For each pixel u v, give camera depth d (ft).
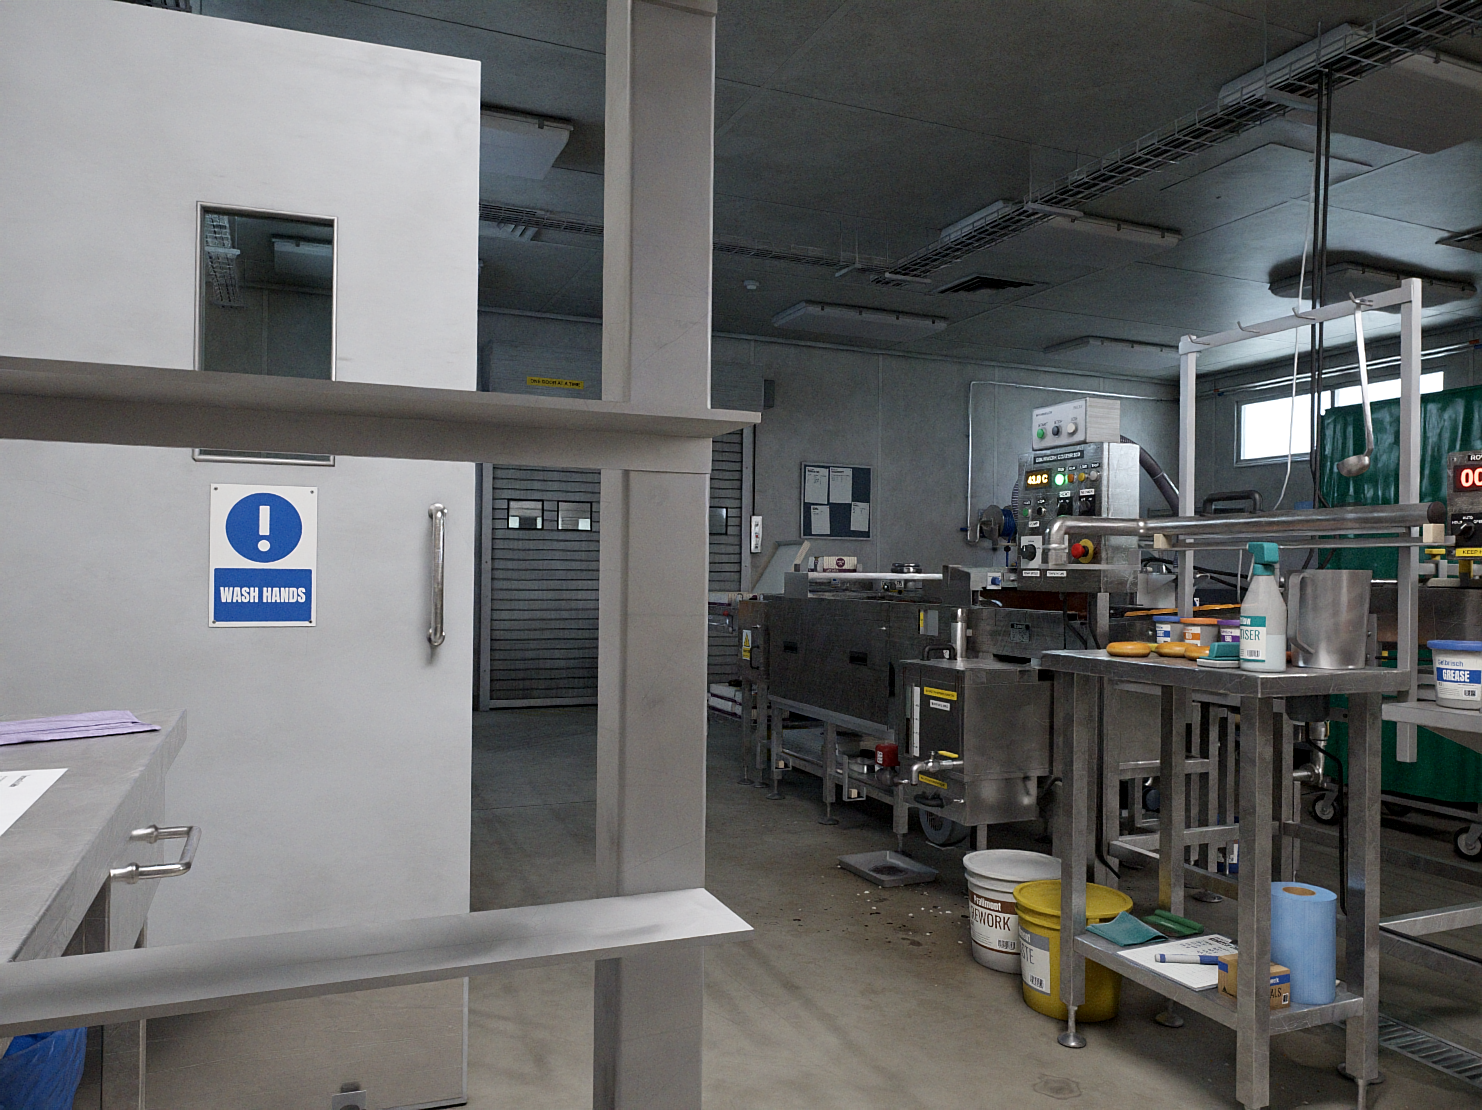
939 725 10.377
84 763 3.016
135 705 6.237
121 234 6.210
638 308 0.927
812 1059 7.584
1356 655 6.671
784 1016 8.312
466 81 6.853
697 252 0.948
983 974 9.237
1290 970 6.651
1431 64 12.815
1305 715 7.490
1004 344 29.660
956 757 9.759
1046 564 8.317
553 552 26.635
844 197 18.209
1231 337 8.042
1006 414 32.287
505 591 26.167
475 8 12.212
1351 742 6.835
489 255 21.836
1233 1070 7.494
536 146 15.457
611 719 0.947
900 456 30.819
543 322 26.711
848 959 9.555
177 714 4.026
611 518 0.955
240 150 6.418
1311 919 6.608
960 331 28.140
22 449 6.049
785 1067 7.456
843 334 27.389
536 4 12.109
